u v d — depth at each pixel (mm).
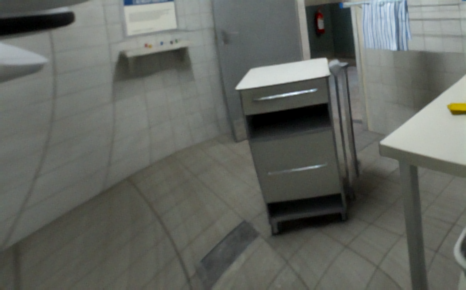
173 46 2286
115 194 2083
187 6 2630
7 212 2013
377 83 2603
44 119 2001
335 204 1557
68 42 2021
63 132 2037
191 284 1372
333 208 1520
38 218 2062
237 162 2243
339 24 5869
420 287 734
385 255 1285
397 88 2478
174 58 2489
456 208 1570
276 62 2975
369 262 1256
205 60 2736
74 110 2046
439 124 796
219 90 2822
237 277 1318
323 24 5620
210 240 1504
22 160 1995
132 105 2200
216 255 1426
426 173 1980
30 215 2047
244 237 1466
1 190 1989
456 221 1460
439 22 2194
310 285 1213
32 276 1787
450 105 890
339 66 1660
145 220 1771
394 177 1972
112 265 1618
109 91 2120
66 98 2027
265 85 1408
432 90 2282
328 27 5935
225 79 2574
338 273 1230
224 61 2581
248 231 1495
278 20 3017
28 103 1974
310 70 1613
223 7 2605
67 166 2067
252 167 2173
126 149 2192
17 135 1975
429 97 2304
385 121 2587
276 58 2977
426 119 834
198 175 2041
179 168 2158
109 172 2160
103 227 1857
